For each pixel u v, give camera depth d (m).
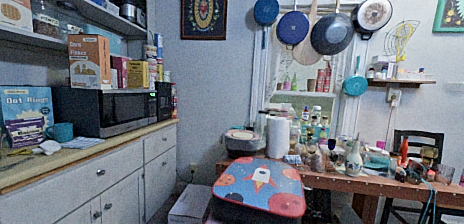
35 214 0.682
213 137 1.850
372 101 1.559
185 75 1.812
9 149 0.808
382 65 1.477
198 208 1.362
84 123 1.009
